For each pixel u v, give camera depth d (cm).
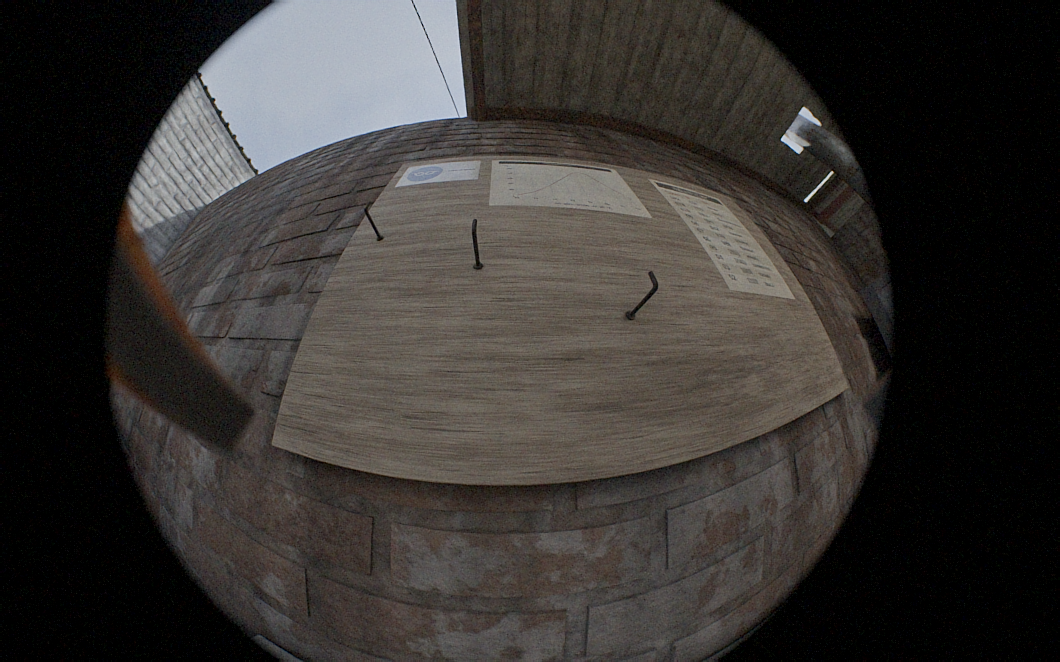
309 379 21.0
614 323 24.2
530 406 20.0
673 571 12.5
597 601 12.2
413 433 18.7
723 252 32.0
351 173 56.0
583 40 49.3
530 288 26.7
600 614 11.1
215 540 10.2
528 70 64.9
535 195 37.8
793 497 12.5
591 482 18.2
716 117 62.9
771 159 67.5
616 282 27.3
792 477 14.0
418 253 30.2
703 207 40.7
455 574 14.1
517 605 12.6
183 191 64.0
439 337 23.6
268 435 19.4
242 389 22.2
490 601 12.9
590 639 9.6
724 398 19.0
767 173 76.9
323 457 17.0
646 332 23.6
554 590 13.1
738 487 15.5
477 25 41.6
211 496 13.5
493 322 24.4
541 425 19.1
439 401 20.3
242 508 14.0
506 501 17.7
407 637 9.8
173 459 13.9
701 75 48.0
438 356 22.5
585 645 9.4
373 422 19.1
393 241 31.9
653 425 18.5
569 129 73.9
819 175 53.9
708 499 15.6
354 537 15.1
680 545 13.7
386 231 33.4
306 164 72.2
